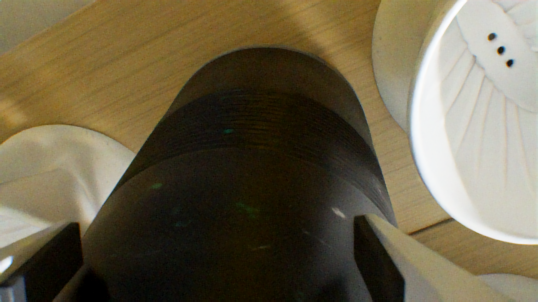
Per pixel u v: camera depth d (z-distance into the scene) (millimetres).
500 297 56
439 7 177
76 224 103
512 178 220
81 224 224
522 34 241
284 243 106
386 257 81
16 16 336
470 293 58
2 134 285
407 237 84
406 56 253
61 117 279
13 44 343
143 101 273
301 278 97
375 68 259
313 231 113
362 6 250
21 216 205
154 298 87
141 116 276
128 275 95
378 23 250
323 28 255
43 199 222
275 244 105
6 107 278
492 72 249
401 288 73
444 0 175
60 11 333
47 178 247
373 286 86
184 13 256
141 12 256
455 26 233
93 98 274
